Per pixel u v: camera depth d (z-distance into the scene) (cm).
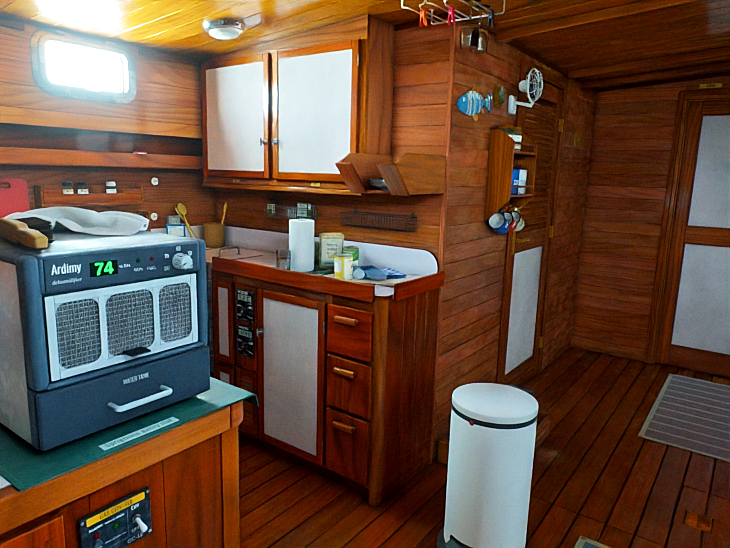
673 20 245.6
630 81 362.8
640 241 406.4
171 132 283.9
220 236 318.3
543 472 256.8
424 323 238.4
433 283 235.0
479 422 183.1
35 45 226.8
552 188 356.7
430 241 245.3
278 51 254.5
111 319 84.8
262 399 256.4
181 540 96.5
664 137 388.0
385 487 229.8
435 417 259.5
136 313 87.8
